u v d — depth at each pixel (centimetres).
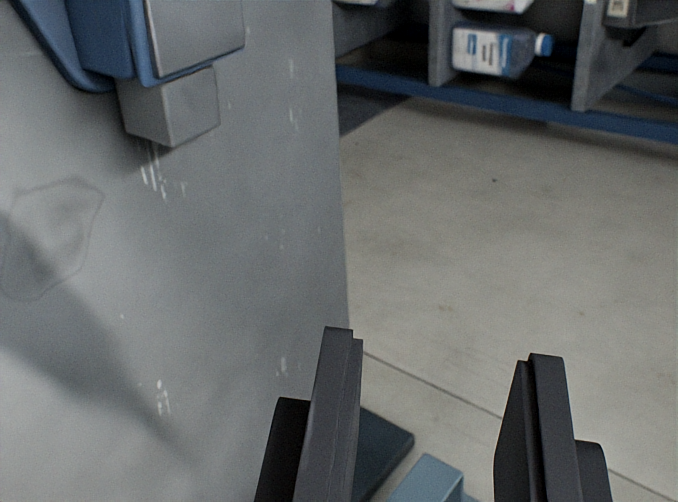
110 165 56.8
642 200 143.2
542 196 147.3
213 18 48.8
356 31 202.5
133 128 53.5
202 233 66.5
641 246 129.3
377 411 98.3
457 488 71.2
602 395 98.7
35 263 53.8
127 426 65.0
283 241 76.3
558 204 144.1
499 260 128.2
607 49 154.9
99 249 57.9
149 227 61.3
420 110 192.3
